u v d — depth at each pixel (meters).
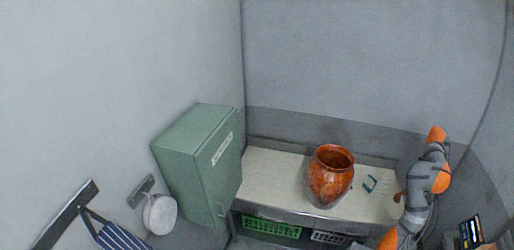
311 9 1.071
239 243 1.867
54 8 0.228
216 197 0.822
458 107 0.977
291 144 1.697
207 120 0.797
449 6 0.647
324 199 1.121
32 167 0.260
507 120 0.565
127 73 0.517
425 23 0.812
